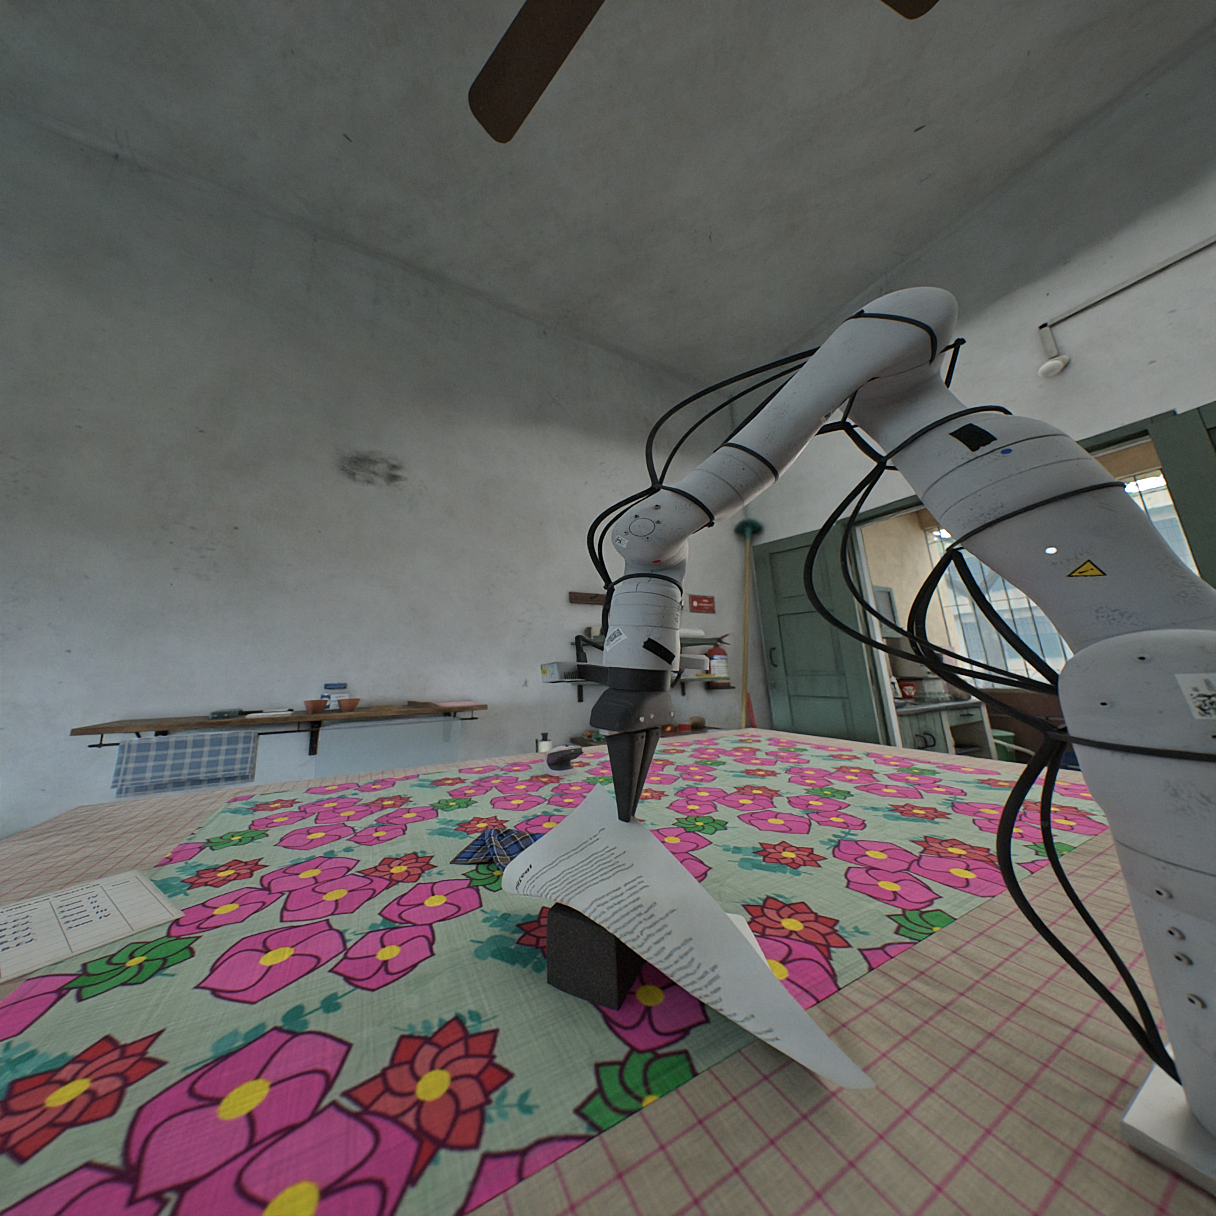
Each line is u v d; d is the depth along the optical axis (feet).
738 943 0.909
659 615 1.275
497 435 6.685
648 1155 0.699
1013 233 5.533
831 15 4.112
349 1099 0.800
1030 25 4.207
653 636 1.259
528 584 6.397
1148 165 4.574
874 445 6.900
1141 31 4.264
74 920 1.420
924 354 1.172
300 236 5.867
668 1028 0.942
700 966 0.911
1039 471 0.916
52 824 2.411
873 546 11.497
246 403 5.128
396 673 5.285
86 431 4.385
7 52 4.229
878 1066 0.845
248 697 4.553
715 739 4.757
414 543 5.724
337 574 5.206
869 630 6.891
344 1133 0.741
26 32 4.102
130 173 5.059
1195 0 4.071
